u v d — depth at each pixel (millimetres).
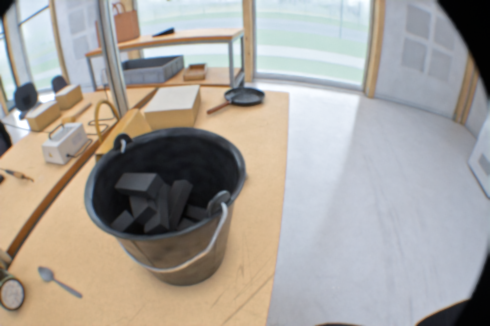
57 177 868
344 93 3381
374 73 3003
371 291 1139
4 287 376
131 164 541
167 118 1052
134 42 1464
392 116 2826
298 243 1470
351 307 1090
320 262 1347
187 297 508
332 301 1141
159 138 550
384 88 3171
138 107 1400
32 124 1213
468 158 2048
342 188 1817
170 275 466
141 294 511
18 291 426
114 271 556
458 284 966
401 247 1328
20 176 798
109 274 548
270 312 1140
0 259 499
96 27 1479
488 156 1473
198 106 1209
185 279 491
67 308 456
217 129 1064
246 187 779
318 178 1923
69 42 3803
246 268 563
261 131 1037
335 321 1045
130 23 1490
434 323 366
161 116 1045
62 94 1382
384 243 1380
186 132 546
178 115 1042
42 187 822
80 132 998
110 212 469
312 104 3021
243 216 690
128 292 513
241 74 1757
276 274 1318
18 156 1044
